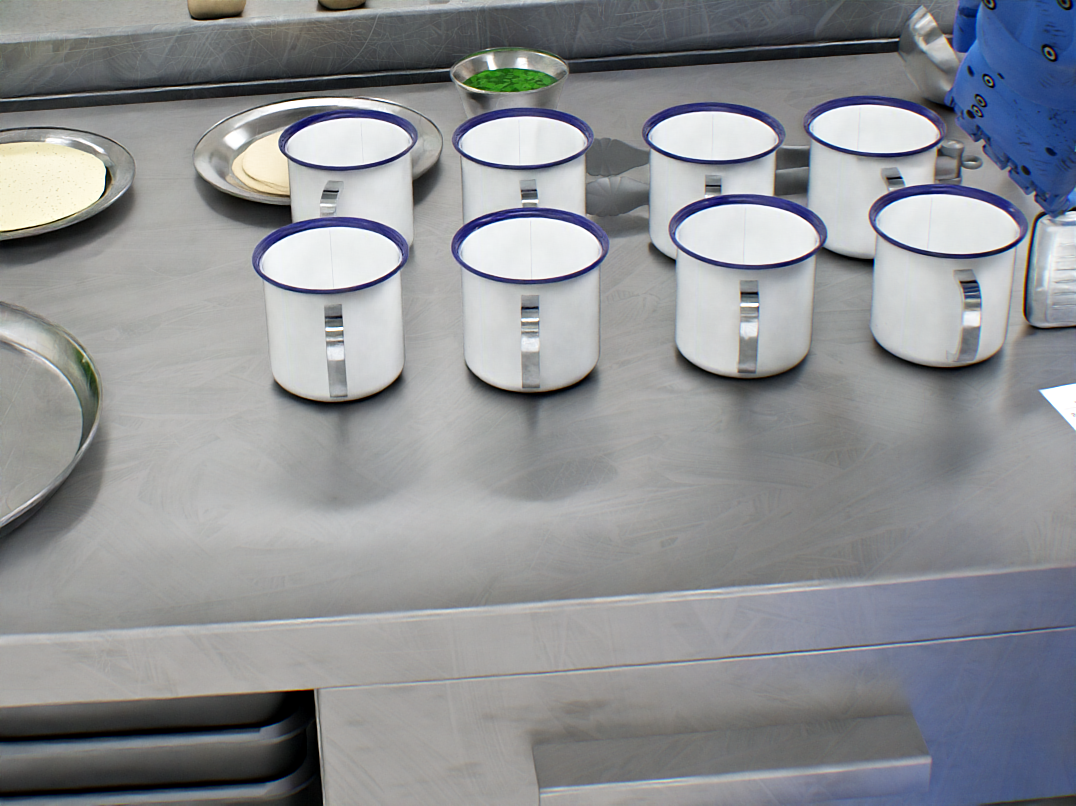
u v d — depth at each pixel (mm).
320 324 1079
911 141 1240
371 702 966
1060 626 948
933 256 1056
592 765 965
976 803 1009
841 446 1034
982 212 1118
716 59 1542
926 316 1078
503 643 941
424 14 1520
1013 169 977
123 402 1123
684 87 1476
